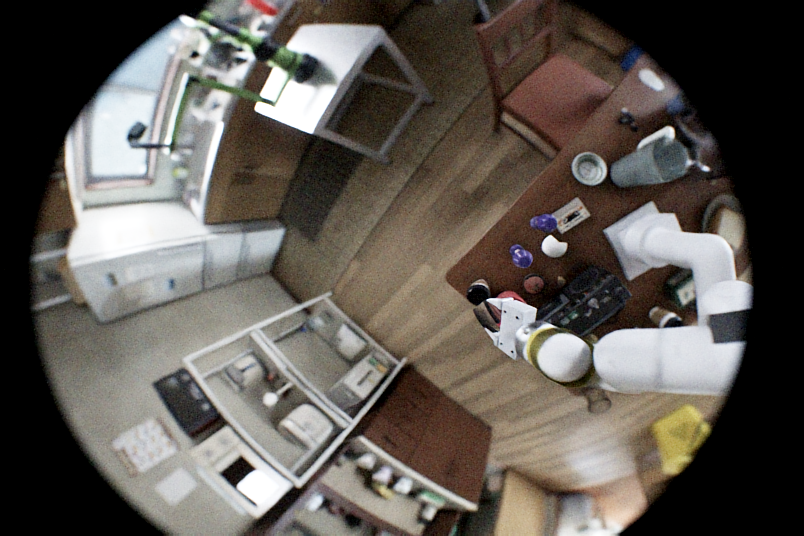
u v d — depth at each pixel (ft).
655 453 2.631
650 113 0.795
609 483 3.644
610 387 0.633
